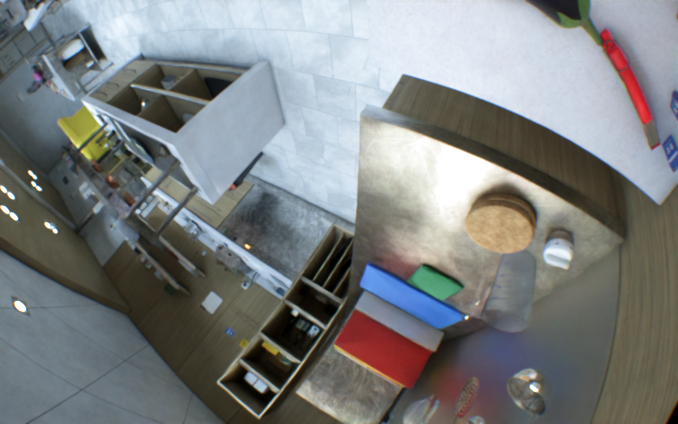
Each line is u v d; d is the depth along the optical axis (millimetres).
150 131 1630
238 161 1965
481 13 216
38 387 953
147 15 2161
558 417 154
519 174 329
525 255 411
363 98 1531
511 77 243
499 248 425
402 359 1019
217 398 2519
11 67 4514
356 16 1140
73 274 2695
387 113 480
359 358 1082
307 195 2982
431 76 337
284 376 2523
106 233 4423
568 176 306
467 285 642
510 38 209
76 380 1319
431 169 469
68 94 3332
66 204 5320
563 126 216
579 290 281
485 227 422
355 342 1132
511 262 456
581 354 190
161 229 1702
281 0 1320
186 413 2027
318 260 2843
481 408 417
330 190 2592
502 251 423
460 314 764
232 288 3304
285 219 2947
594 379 125
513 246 391
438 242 610
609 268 203
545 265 376
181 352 2931
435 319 932
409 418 768
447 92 505
